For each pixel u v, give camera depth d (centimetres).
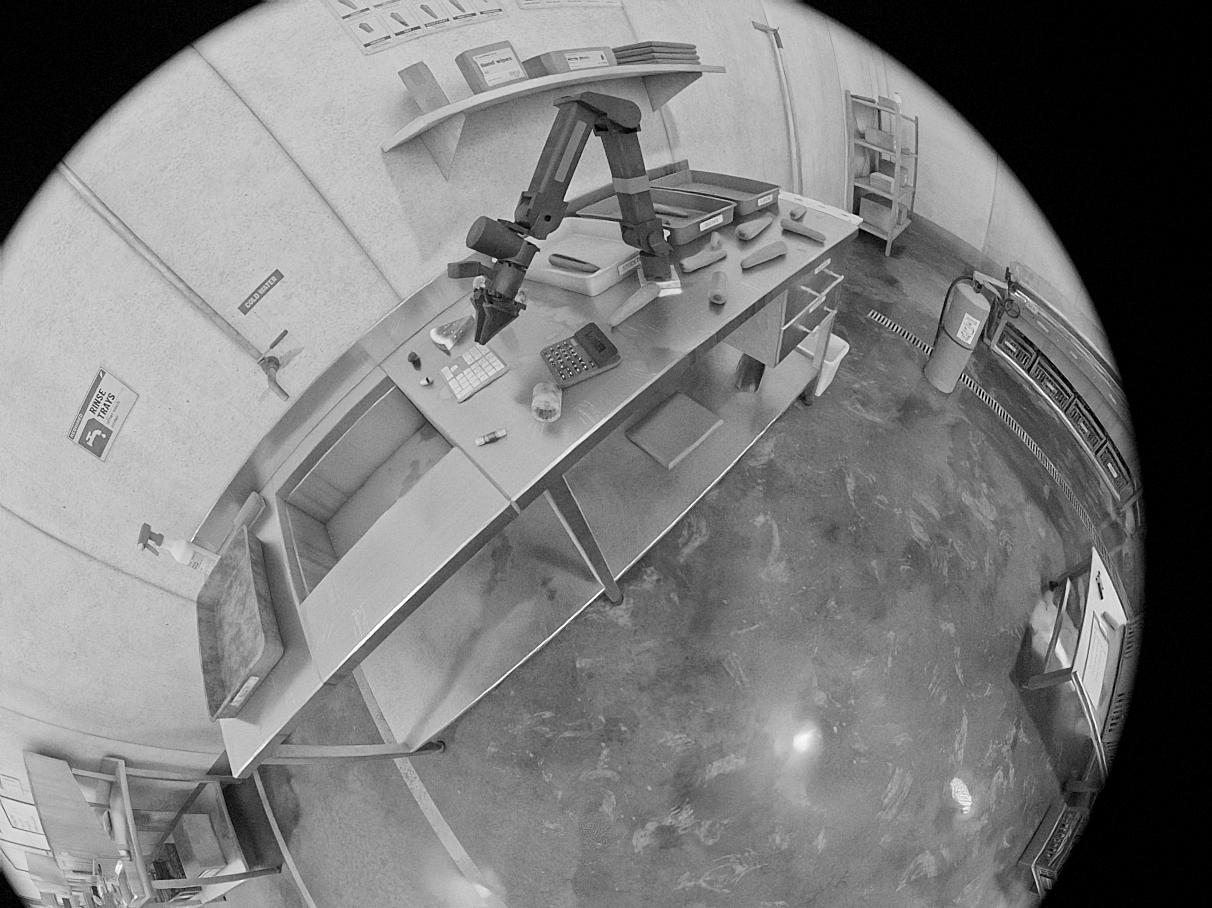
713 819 92.8
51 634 50.4
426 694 120.5
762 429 111.7
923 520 94.5
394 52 23.4
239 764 56.6
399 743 117.0
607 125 31.4
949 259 110.3
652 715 113.8
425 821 124.3
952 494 89.9
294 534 81.6
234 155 27.4
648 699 116.3
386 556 59.6
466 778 126.4
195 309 48.1
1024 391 68.8
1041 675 39.0
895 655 86.5
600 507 123.3
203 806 141.9
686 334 55.4
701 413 119.4
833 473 116.9
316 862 130.4
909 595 90.2
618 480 124.6
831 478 116.7
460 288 85.2
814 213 59.3
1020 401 71.0
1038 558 57.0
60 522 44.5
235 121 20.2
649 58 30.9
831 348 116.7
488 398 65.2
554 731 123.0
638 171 39.5
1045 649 45.3
